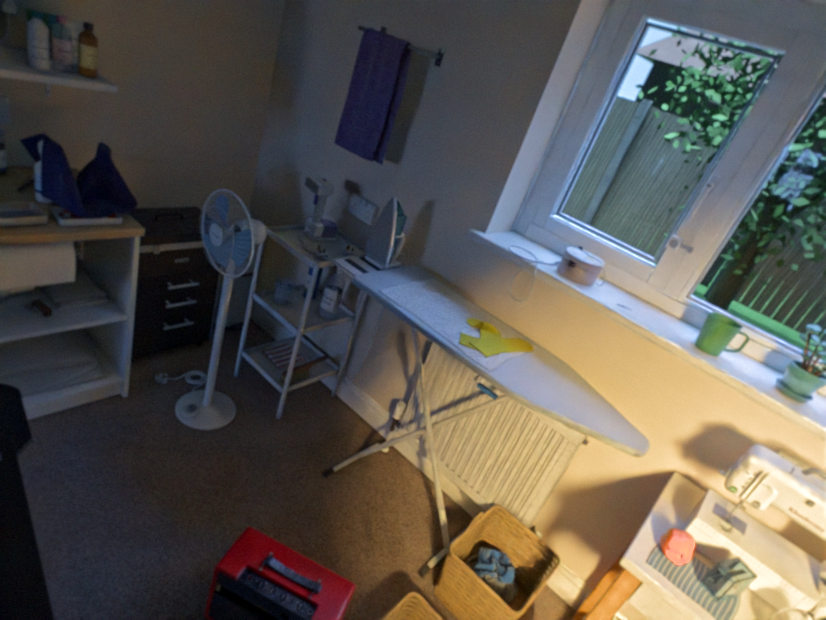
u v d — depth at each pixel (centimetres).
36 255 168.7
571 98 190.9
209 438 219.9
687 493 161.3
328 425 248.5
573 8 164.9
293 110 252.6
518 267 193.3
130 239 192.6
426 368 218.3
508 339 182.4
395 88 197.9
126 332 210.3
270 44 247.8
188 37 220.1
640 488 180.4
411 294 190.3
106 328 222.0
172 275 231.8
